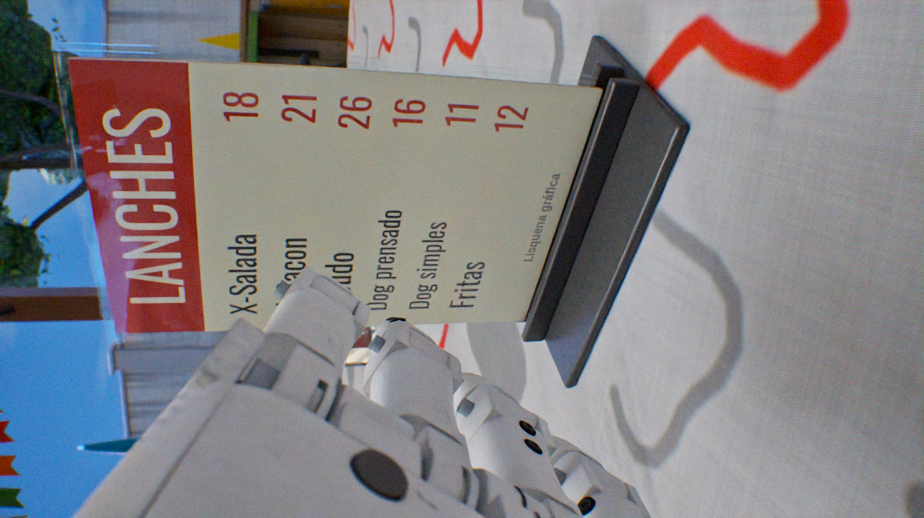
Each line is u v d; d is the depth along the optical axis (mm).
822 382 136
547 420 272
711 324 173
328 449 58
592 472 116
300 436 57
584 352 235
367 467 58
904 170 116
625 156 206
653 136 191
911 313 115
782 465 147
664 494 192
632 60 208
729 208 166
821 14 134
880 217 122
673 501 188
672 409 189
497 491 77
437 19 430
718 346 170
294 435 56
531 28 284
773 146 150
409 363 109
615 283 215
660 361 195
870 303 124
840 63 130
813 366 139
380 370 113
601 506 107
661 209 195
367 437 65
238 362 67
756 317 156
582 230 230
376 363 119
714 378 171
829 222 134
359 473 57
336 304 109
